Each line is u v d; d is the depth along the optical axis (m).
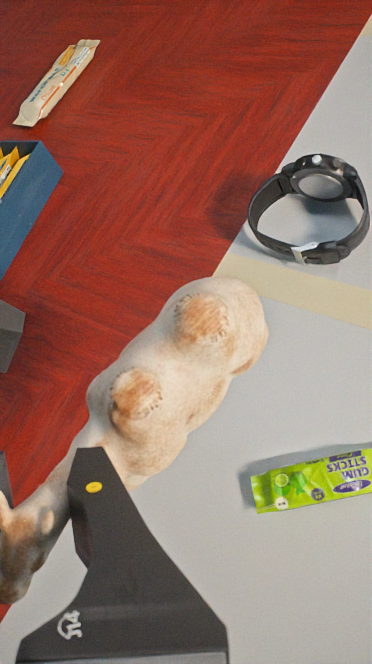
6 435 0.376
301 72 0.454
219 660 0.103
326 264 0.351
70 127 0.536
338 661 0.247
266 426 0.314
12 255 0.465
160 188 0.445
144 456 0.187
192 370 0.180
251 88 0.467
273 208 0.394
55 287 0.432
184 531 0.301
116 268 0.418
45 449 0.359
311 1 0.497
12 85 0.621
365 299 0.331
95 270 0.425
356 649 0.247
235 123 0.452
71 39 0.625
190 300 0.171
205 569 0.287
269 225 0.387
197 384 0.183
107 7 0.632
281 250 0.359
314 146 0.409
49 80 0.561
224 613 0.274
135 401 0.167
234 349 0.183
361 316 0.327
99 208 0.460
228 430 0.321
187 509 0.307
